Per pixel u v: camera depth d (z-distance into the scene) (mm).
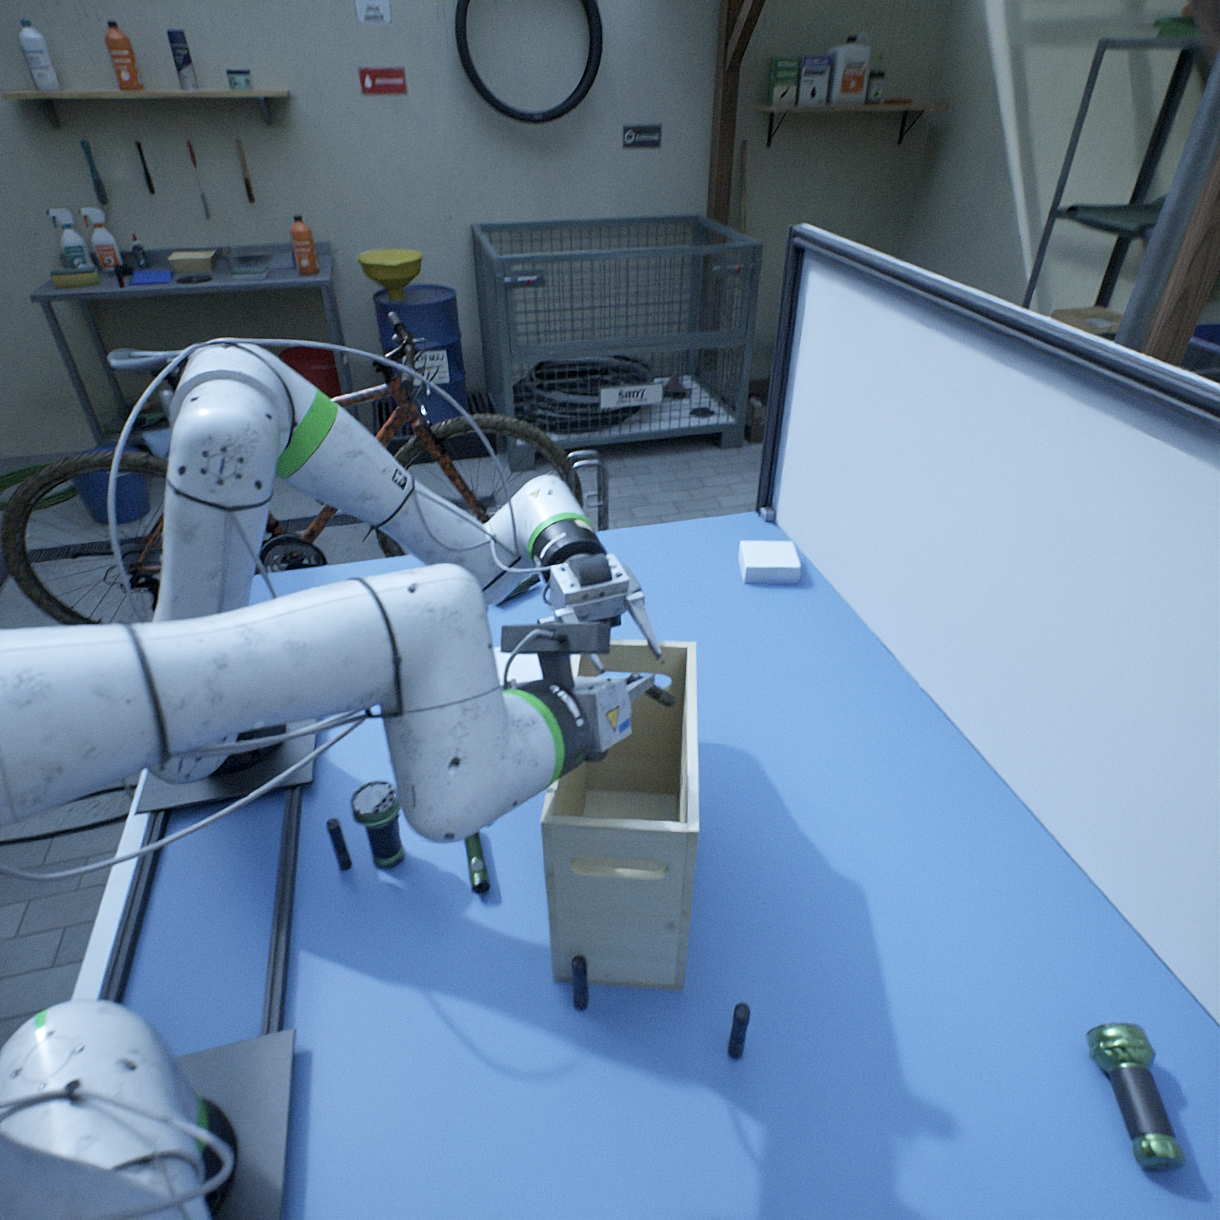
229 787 1201
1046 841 1156
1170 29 2585
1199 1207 789
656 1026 934
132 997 960
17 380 3747
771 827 1175
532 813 1195
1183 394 834
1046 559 1096
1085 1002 959
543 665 811
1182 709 924
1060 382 1028
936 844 1151
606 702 810
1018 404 1105
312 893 1080
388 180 3691
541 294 4161
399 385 2349
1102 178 3250
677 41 3686
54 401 3838
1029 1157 824
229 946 1015
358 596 604
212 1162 760
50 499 3478
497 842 1151
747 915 1055
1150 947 1129
